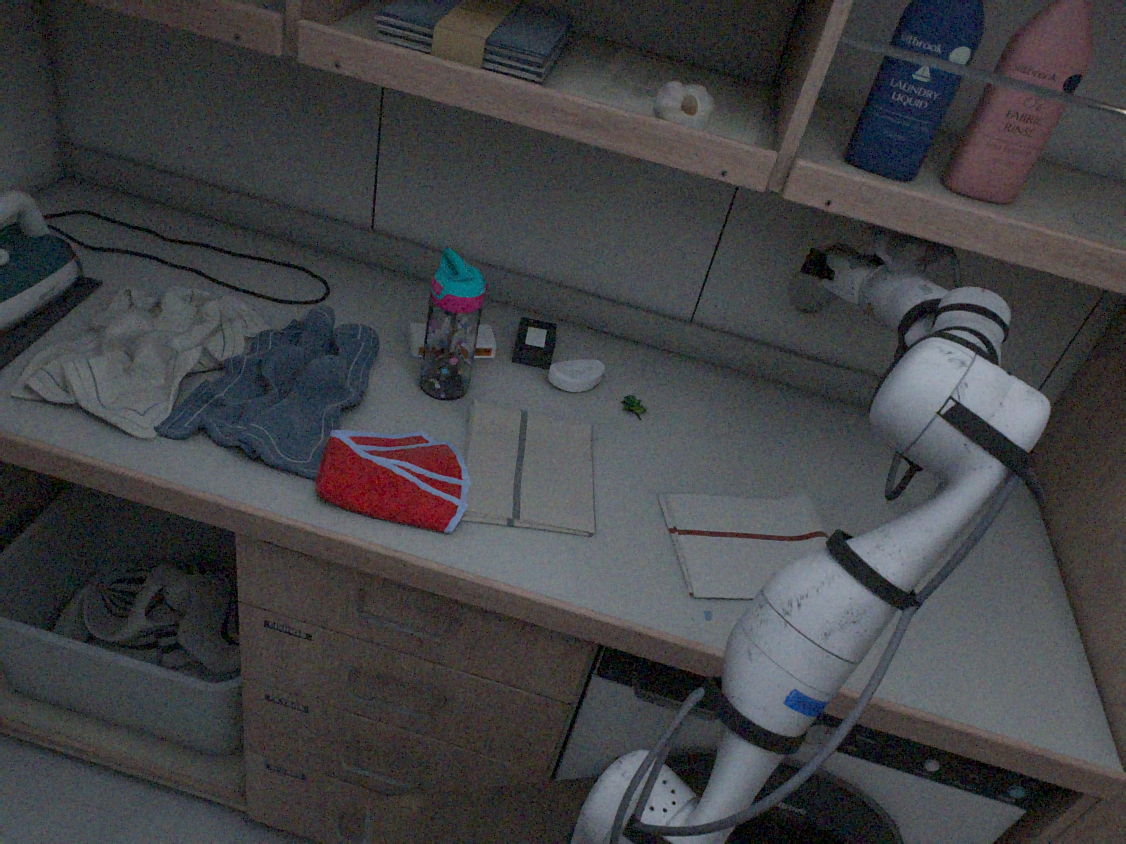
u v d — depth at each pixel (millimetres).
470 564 1068
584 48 1199
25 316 1230
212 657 1692
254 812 1576
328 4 1047
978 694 1069
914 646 1108
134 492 1078
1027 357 1401
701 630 1060
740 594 1111
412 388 1303
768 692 673
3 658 1610
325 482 1075
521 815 1032
